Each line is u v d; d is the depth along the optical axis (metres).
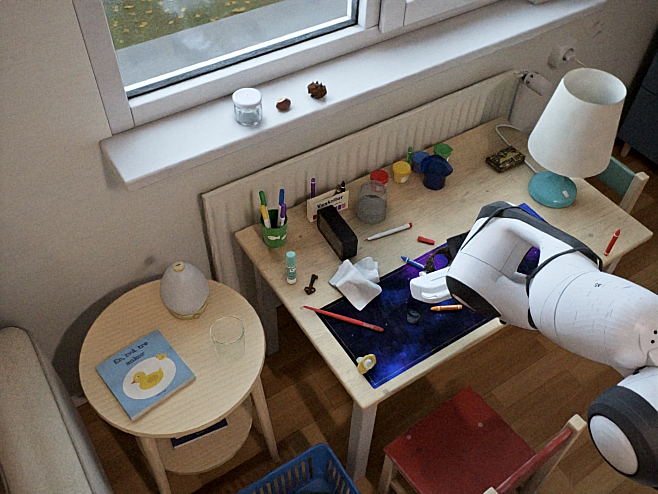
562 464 1.747
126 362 1.338
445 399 1.866
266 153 1.583
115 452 1.740
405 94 1.731
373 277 1.464
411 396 1.870
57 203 1.334
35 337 1.558
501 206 1.027
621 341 0.714
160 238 1.573
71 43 1.126
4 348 1.257
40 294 1.475
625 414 0.667
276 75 1.435
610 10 2.021
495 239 1.015
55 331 1.583
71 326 1.603
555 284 0.815
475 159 1.776
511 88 1.887
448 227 1.605
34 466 1.105
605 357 0.743
